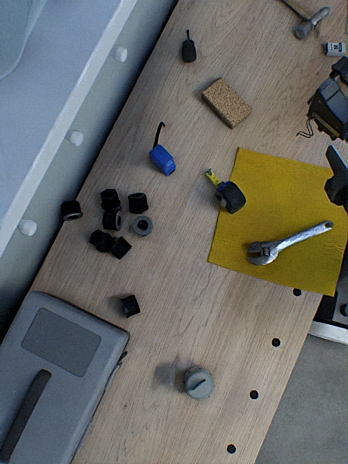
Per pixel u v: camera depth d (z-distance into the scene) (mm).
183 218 1034
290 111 1073
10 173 276
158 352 984
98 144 1078
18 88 285
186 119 1075
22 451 786
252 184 1043
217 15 1120
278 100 1078
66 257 1024
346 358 1820
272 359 977
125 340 843
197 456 946
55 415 795
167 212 1037
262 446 1770
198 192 1044
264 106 1076
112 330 827
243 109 1045
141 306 1002
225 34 1111
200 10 1123
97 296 1008
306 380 1809
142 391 971
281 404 1795
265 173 1046
